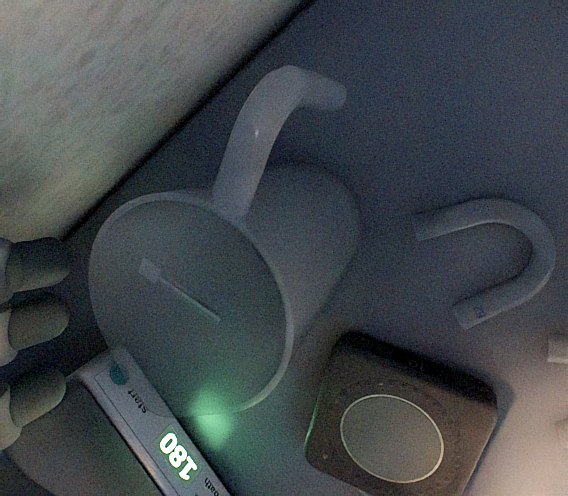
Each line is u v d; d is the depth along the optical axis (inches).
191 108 10.96
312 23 9.30
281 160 10.38
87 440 11.45
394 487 10.92
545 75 8.15
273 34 10.06
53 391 9.08
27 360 15.75
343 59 9.29
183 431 13.64
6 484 2.94
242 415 12.98
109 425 12.11
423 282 10.02
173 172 11.49
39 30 5.55
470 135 8.86
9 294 7.94
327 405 10.94
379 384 10.25
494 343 9.85
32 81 6.34
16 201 9.52
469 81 8.60
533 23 8.00
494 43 8.29
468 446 9.93
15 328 8.52
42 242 8.31
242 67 10.65
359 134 9.60
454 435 9.94
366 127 9.51
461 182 9.16
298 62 9.62
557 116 8.27
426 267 9.90
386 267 10.22
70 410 11.50
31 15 5.26
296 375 11.93
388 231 9.97
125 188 12.17
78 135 8.61
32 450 10.41
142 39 7.09
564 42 7.92
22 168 8.40
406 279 10.14
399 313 10.42
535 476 10.38
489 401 9.61
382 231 10.02
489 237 9.27
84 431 11.51
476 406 9.60
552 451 10.07
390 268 10.19
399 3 8.65
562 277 9.00
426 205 9.53
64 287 14.07
